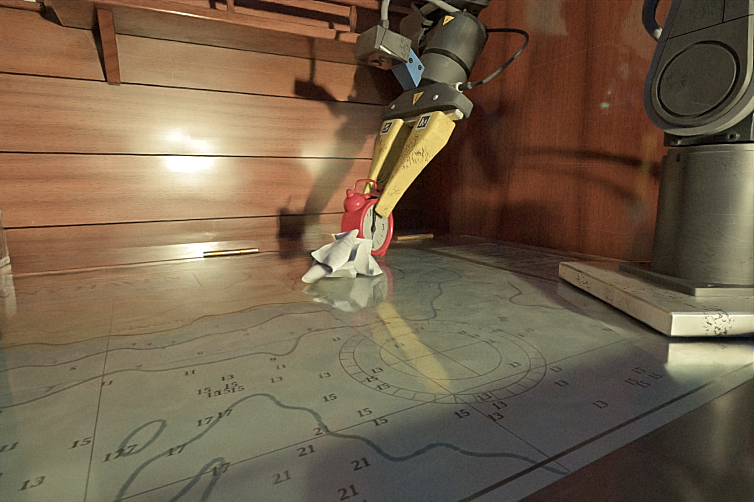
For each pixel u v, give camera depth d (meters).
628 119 0.437
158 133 0.564
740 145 0.244
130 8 0.451
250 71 0.608
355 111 0.692
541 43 0.521
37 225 0.517
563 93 0.501
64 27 0.503
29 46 0.491
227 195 0.616
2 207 0.499
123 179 0.553
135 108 0.548
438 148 0.428
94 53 0.520
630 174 0.440
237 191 0.622
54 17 0.497
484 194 0.631
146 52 0.545
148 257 0.490
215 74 0.587
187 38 0.546
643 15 0.278
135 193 0.561
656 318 0.229
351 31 0.572
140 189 0.563
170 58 0.559
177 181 0.583
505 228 0.600
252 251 0.509
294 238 0.642
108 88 0.531
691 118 0.249
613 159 0.455
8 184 0.499
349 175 0.702
